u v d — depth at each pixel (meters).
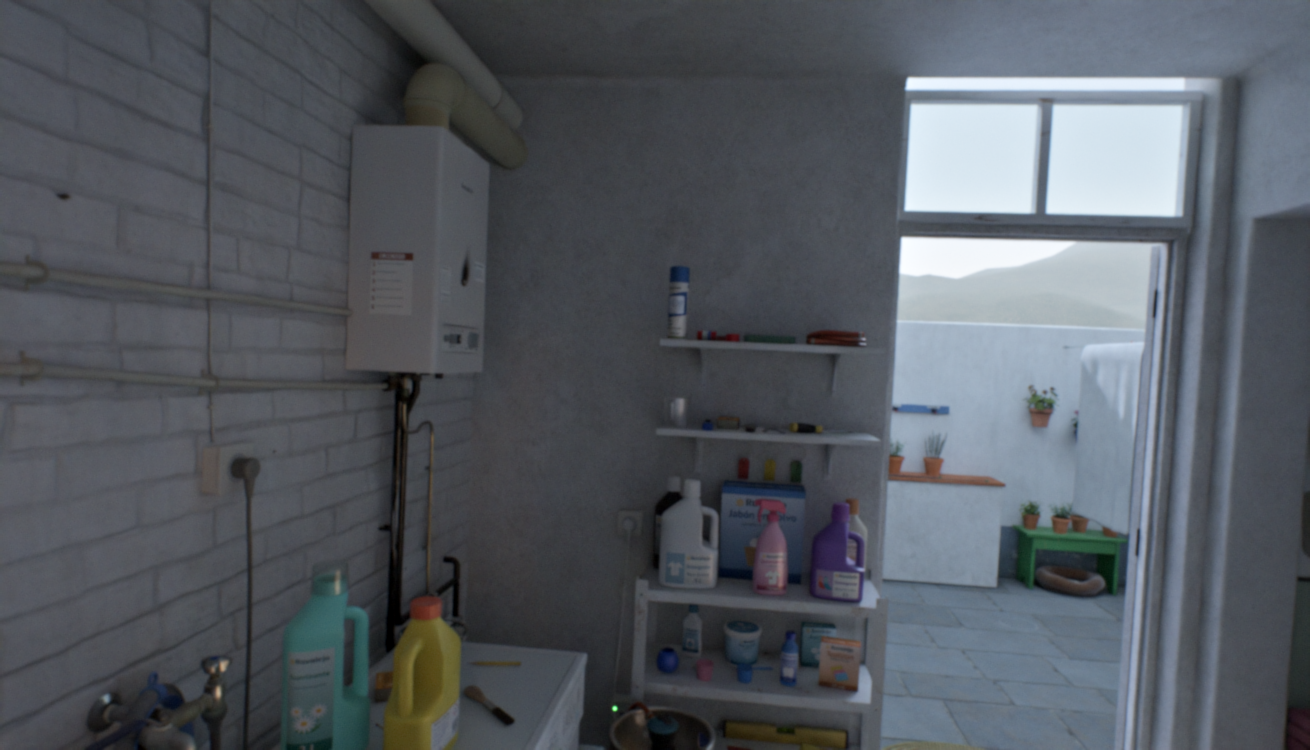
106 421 1.034
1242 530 2.111
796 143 2.309
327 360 1.588
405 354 1.635
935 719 3.246
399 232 1.627
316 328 1.537
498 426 2.454
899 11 1.849
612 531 2.424
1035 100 2.309
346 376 1.668
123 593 1.078
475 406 2.461
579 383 2.418
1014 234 2.357
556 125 2.395
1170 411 2.321
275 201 1.388
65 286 0.967
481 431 2.462
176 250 1.150
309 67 1.475
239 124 1.275
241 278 1.301
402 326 1.634
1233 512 2.112
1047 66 2.135
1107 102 2.298
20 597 0.922
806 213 2.313
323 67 1.523
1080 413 5.070
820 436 2.136
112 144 1.024
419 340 1.630
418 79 1.730
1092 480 4.863
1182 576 2.240
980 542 5.282
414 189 1.619
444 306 1.669
